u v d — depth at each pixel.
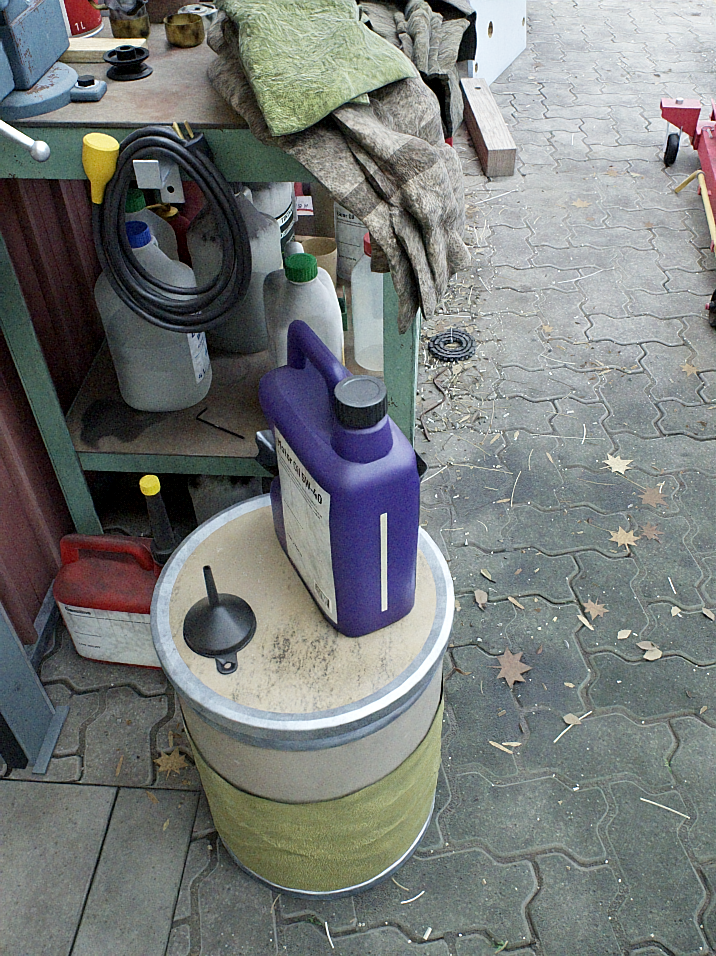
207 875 1.197
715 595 1.521
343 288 1.666
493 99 2.944
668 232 2.444
